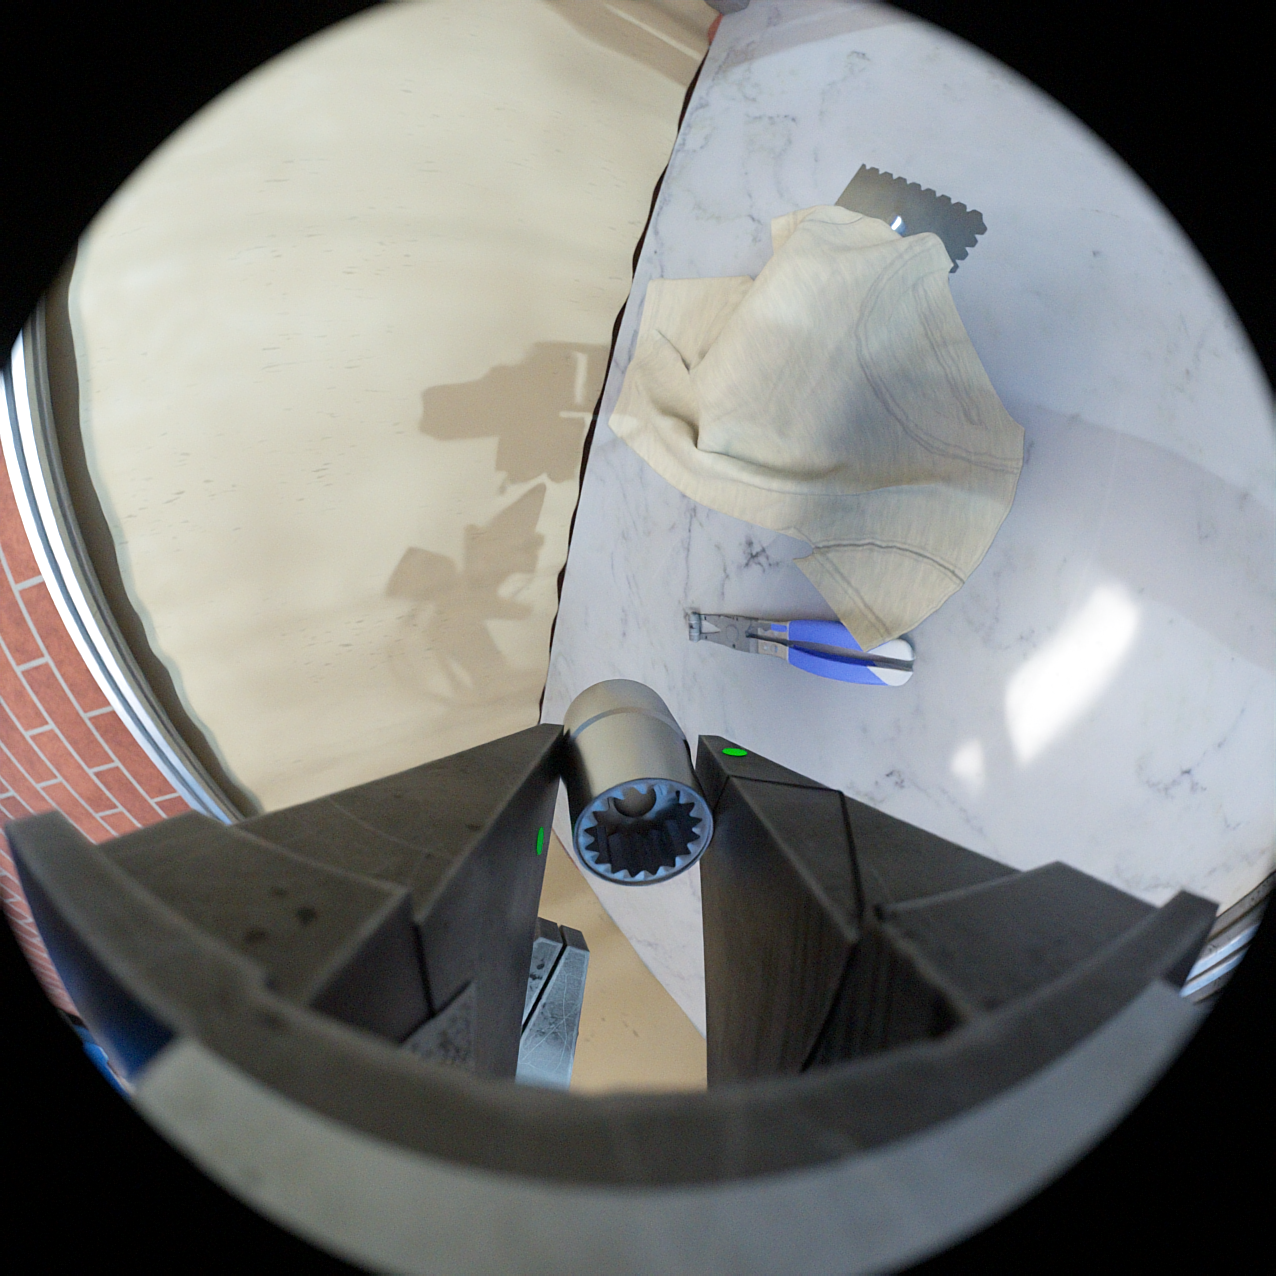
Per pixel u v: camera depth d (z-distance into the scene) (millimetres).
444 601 525
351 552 395
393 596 461
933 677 243
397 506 398
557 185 253
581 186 263
